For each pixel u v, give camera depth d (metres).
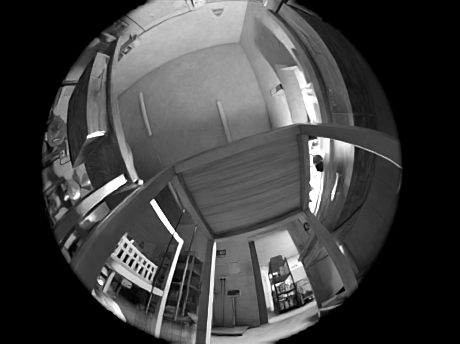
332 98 0.234
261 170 0.352
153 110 2.212
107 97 0.253
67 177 0.547
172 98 2.135
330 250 0.166
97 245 0.050
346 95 0.154
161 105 2.180
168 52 1.410
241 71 1.910
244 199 0.388
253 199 0.388
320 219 0.472
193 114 2.271
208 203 0.396
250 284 1.200
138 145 2.495
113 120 0.295
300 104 0.982
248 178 0.362
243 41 1.401
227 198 0.388
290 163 0.342
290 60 0.759
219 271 1.618
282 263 2.379
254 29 0.806
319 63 0.185
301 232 1.692
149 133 2.314
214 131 2.392
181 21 0.594
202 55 1.755
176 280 1.247
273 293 1.769
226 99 2.155
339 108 0.221
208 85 2.048
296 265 3.652
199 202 0.396
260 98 2.116
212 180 0.366
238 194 0.382
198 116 2.286
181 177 0.359
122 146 0.349
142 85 1.953
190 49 1.578
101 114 0.240
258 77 1.840
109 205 0.510
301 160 0.327
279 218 0.407
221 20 0.758
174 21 0.537
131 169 0.386
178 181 0.337
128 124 2.294
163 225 0.514
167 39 0.974
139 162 2.651
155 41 0.880
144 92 2.031
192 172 0.358
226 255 1.972
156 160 2.626
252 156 0.338
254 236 2.258
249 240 2.279
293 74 0.854
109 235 0.077
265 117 2.255
